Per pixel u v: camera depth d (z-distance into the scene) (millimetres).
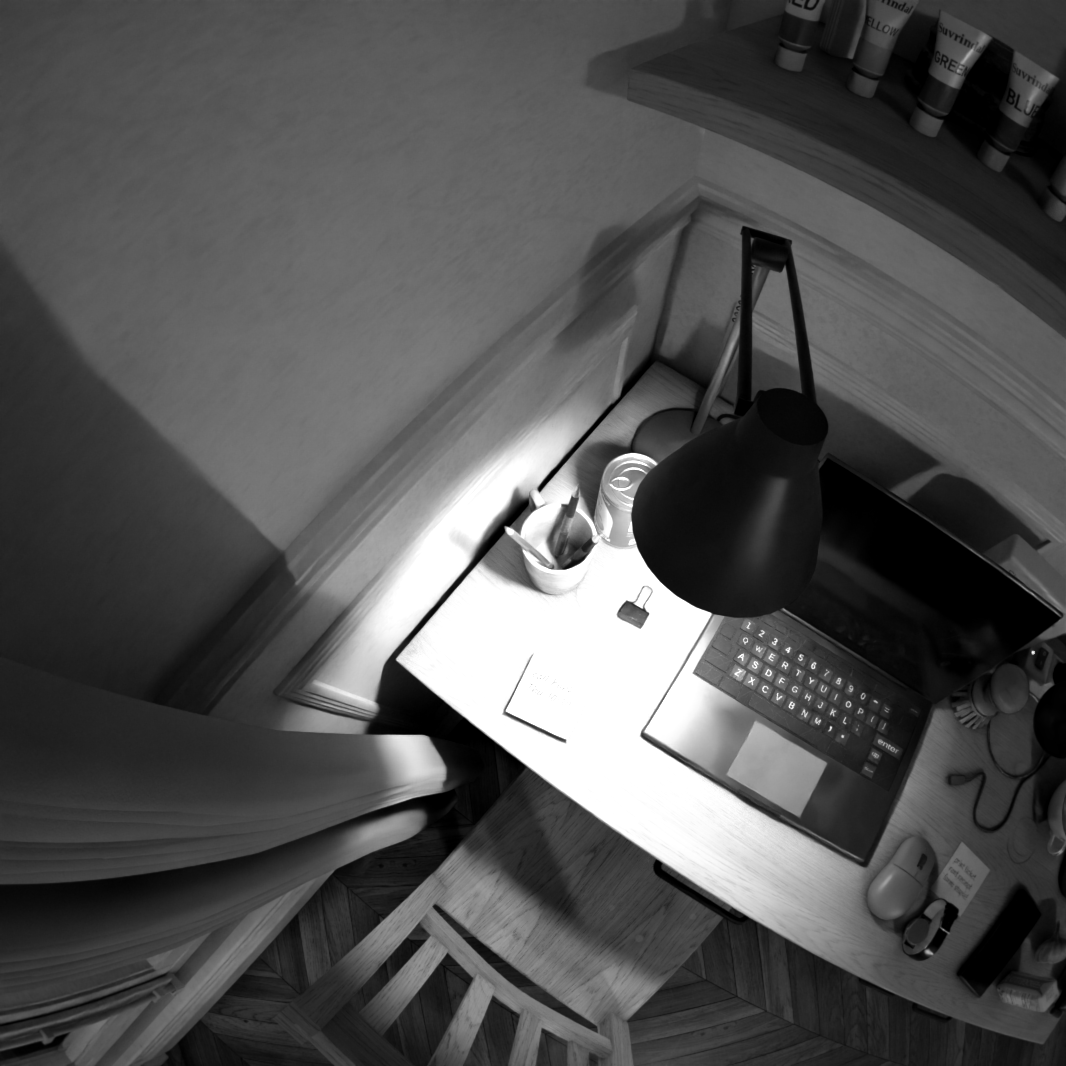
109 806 121
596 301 537
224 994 948
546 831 797
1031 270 192
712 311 717
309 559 374
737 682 608
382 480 401
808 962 1022
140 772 140
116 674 275
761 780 560
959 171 225
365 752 391
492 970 629
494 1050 940
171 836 156
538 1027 552
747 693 602
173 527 265
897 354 571
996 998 407
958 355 494
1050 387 449
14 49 72
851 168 222
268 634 389
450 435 430
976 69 223
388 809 622
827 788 553
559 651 637
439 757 666
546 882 761
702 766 568
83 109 112
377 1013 410
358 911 1086
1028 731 576
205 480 269
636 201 494
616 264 505
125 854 134
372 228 265
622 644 641
